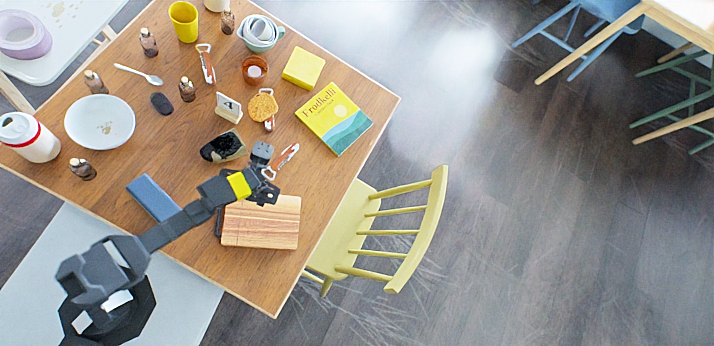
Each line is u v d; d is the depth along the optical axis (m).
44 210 1.681
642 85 2.754
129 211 1.065
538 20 2.710
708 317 2.318
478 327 1.980
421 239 1.147
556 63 2.635
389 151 2.149
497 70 2.500
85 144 1.053
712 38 1.876
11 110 1.765
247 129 1.210
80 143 1.028
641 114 2.674
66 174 1.057
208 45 1.252
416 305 1.936
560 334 2.075
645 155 2.576
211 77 1.212
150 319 1.124
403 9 2.462
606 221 2.355
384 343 1.847
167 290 1.154
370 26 2.364
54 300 1.087
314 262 1.424
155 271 1.161
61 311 1.076
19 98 1.364
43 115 1.086
